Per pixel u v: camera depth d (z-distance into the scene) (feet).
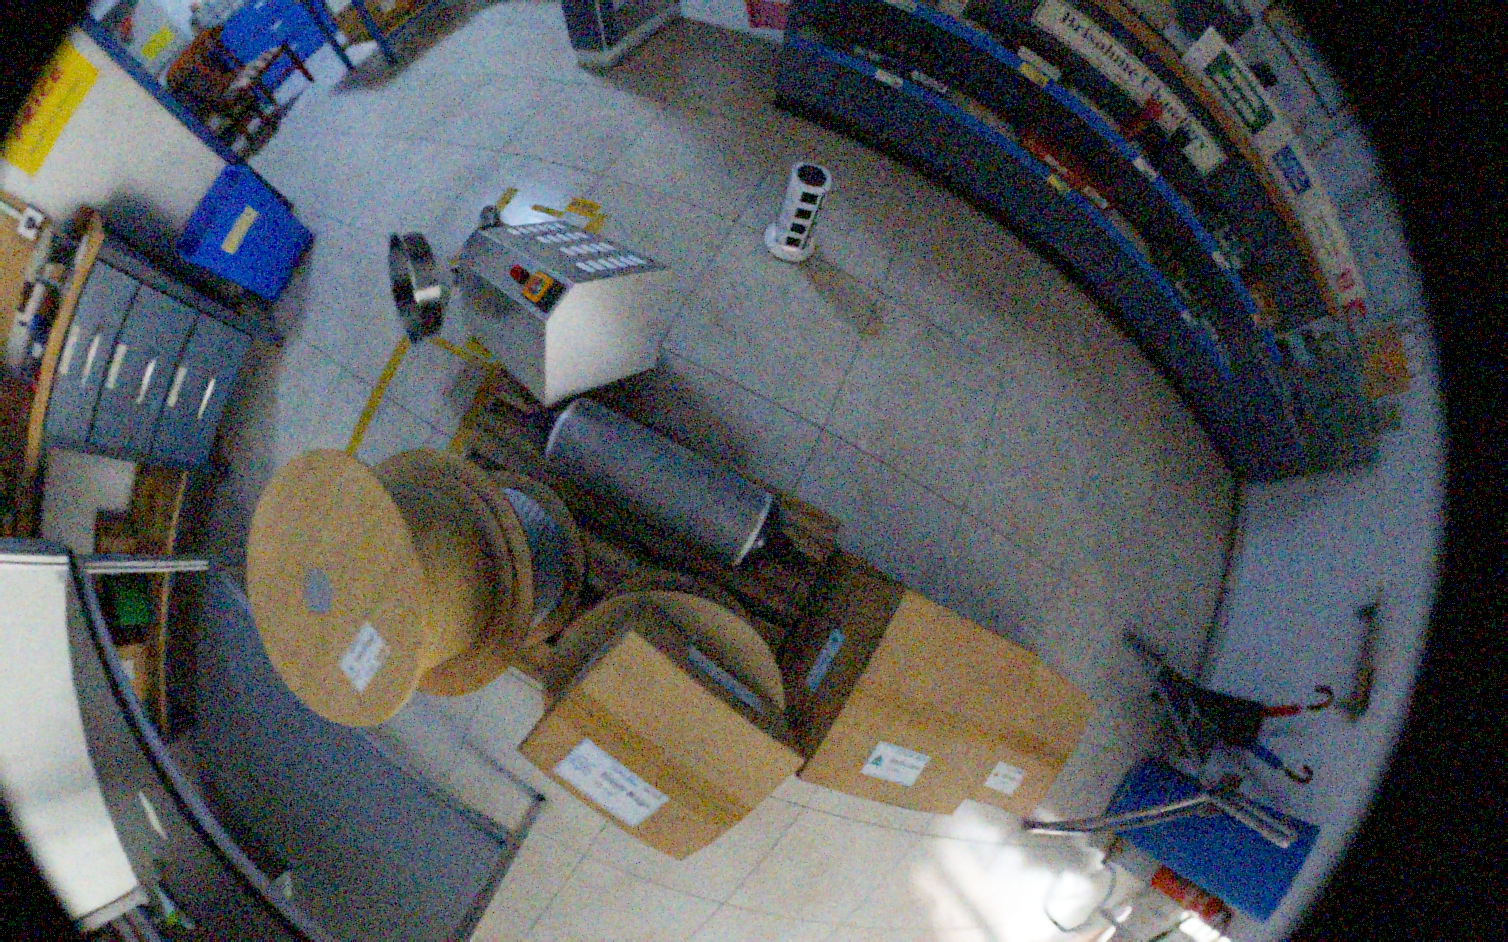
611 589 2.737
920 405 3.336
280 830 2.090
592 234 2.735
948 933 2.600
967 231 3.566
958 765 1.823
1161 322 2.773
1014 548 3.187
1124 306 3.073
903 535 3.213
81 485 1.609
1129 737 2.862
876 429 3.313
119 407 1.513
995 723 1.850
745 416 3.328
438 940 2.004
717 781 1.309
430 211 3.617
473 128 3.775
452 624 1.391
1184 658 2.946
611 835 2.913
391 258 2.568
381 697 1.027
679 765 1.316
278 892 0.736
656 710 1.345
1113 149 1.689
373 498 1.100
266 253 3.030
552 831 2.910
